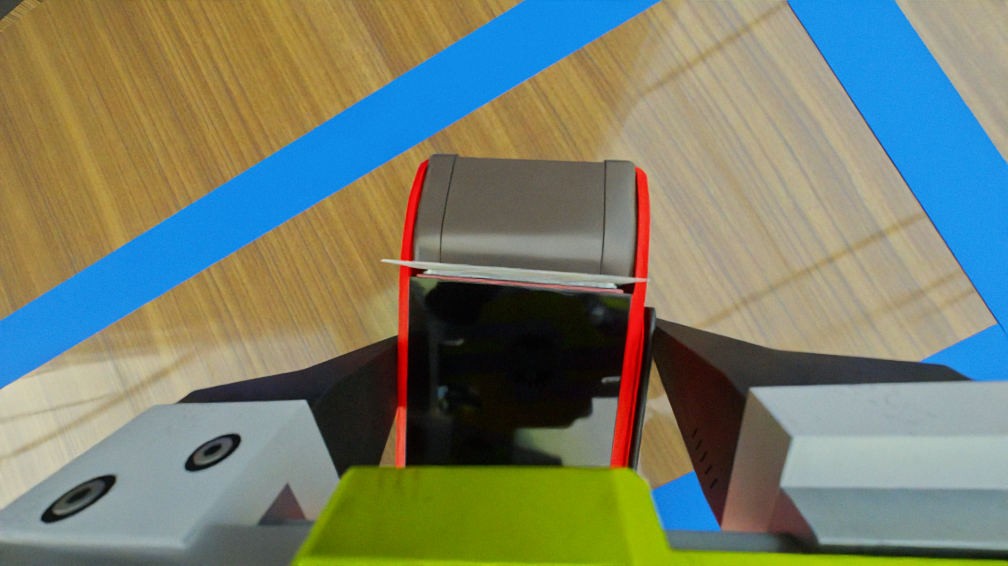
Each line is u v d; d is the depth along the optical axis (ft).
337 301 0.501
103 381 0.541
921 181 0.418
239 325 0.518
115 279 0.545
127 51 0.558
